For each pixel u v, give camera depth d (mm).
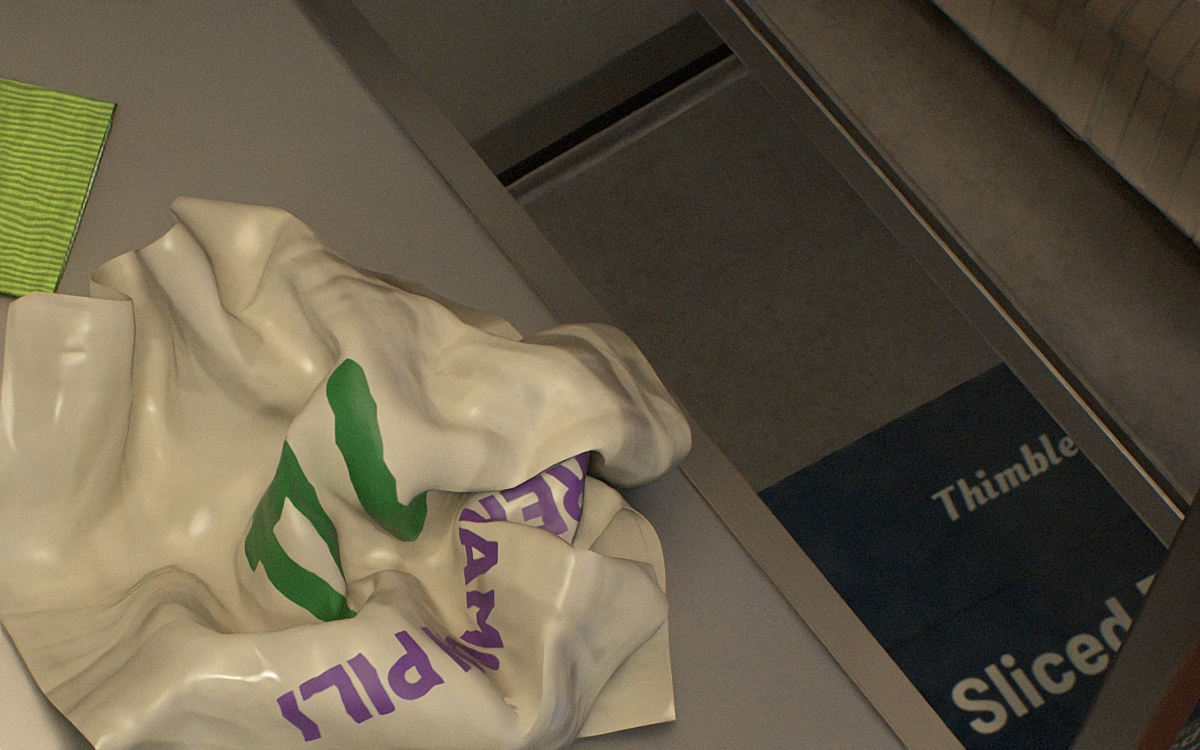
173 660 893
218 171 1041
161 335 979
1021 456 1680
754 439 1797
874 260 1846
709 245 1850
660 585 968
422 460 918
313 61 1059
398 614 907
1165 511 1039
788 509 1666
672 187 1866
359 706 894
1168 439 1063
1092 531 1661
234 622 955
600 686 940
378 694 894
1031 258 1092
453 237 1030
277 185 1039
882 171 1097
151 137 1046
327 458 923
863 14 1134
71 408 958
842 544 1658
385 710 896
